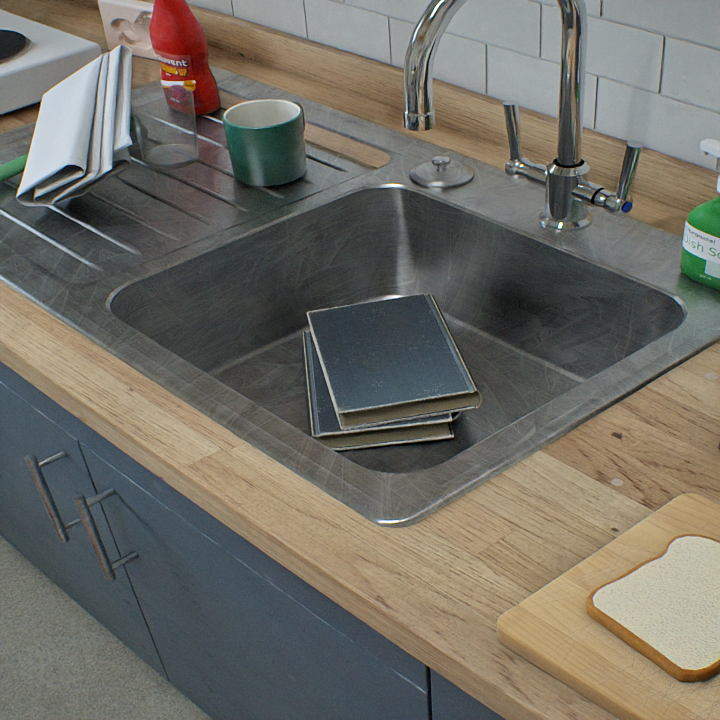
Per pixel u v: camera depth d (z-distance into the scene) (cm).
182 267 123.5
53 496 148.7
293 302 136.1
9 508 172.5
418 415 119.6
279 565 104.3
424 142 142.3
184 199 135.1
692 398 100.5
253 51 166.8
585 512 90.0
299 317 137.8
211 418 101.6
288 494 93.4
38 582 199.7
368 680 105.2
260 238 128.3
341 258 137.5
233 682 138.7
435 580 85.1
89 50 158.3
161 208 133.7
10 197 138.1
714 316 109.9
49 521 158.4
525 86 134.8
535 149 137.7
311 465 95.6
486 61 137.1
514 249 126.2
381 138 144.1
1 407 142.4
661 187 127.0
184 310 126.4
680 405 99.8
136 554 135.6
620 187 116.4
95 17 187.9
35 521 164.7
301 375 131.9
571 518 89.5
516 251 126.2
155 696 178.6
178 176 139.4
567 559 86.0
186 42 144.9
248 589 114.2
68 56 156.7
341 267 138.2
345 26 151.4
